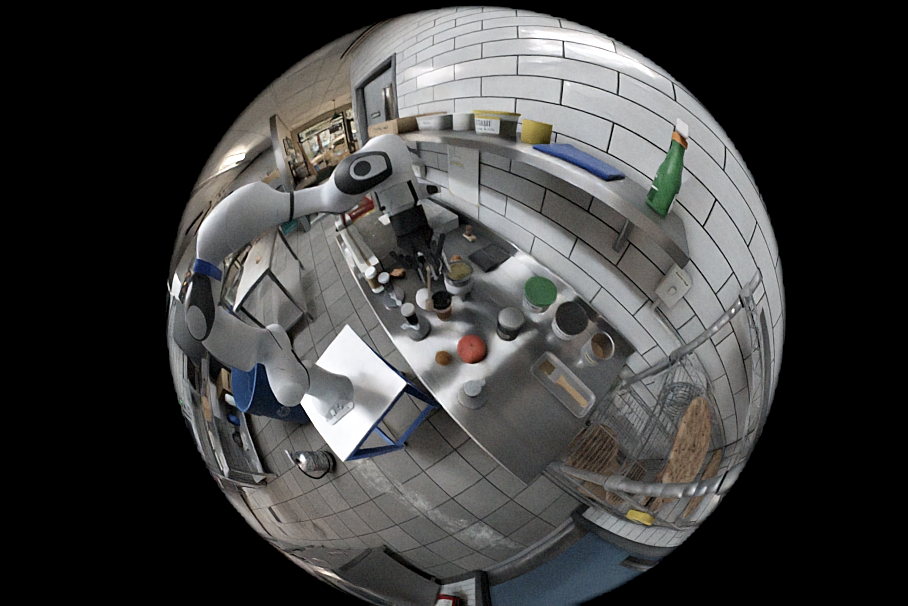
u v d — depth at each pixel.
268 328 0.320
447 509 0.932
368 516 0.784
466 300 0.739
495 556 0.622
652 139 0.156
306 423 1.155
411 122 0.455
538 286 0.683
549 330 0.682
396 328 0.680
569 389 0.561
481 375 0.606
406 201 0.329
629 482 0.168
